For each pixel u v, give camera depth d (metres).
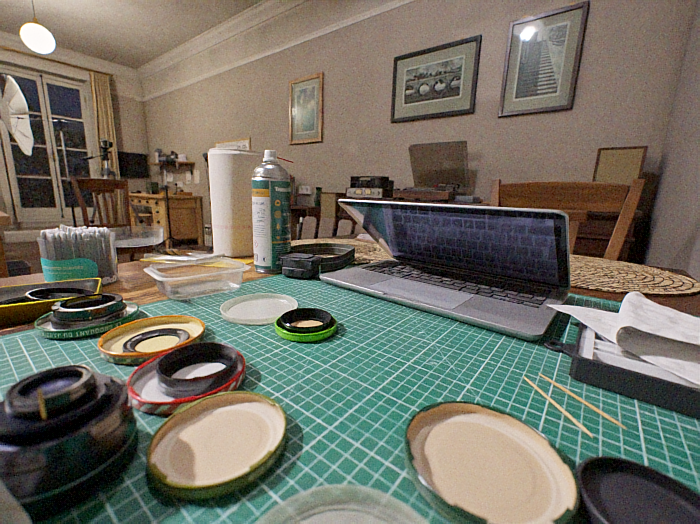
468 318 0.349
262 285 0.477
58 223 5.144
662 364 0.246
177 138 5.223
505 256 0.445
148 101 5.678
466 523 0.133
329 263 0.539
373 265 0.585
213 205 0.679
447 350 0.295
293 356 0.274
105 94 5.141
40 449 0.129
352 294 0.449
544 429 0.197
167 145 5.475
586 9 1.895
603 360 0.263
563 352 0.297
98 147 5.138
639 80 1.818
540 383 0.247
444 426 0.195
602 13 1.872
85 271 0.432
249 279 0.518
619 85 1.872
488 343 0.312
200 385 0.212
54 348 0.274
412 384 0.240
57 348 0.274
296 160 3.606
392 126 2.811
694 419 0.211
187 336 0.291
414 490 0.153
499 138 2.303
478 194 2.448
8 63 4.528
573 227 0.920
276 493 0.149
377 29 2.766
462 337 0.323
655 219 1.581
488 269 0.511
